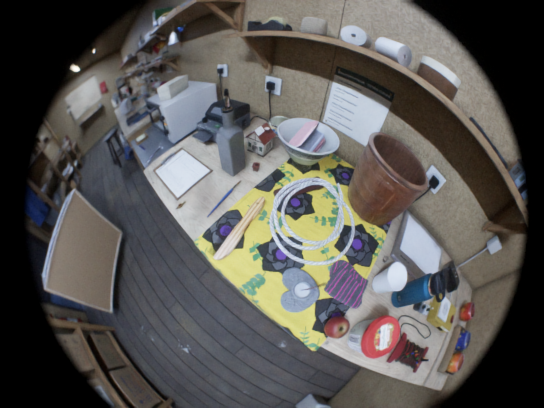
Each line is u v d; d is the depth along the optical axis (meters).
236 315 1.129
